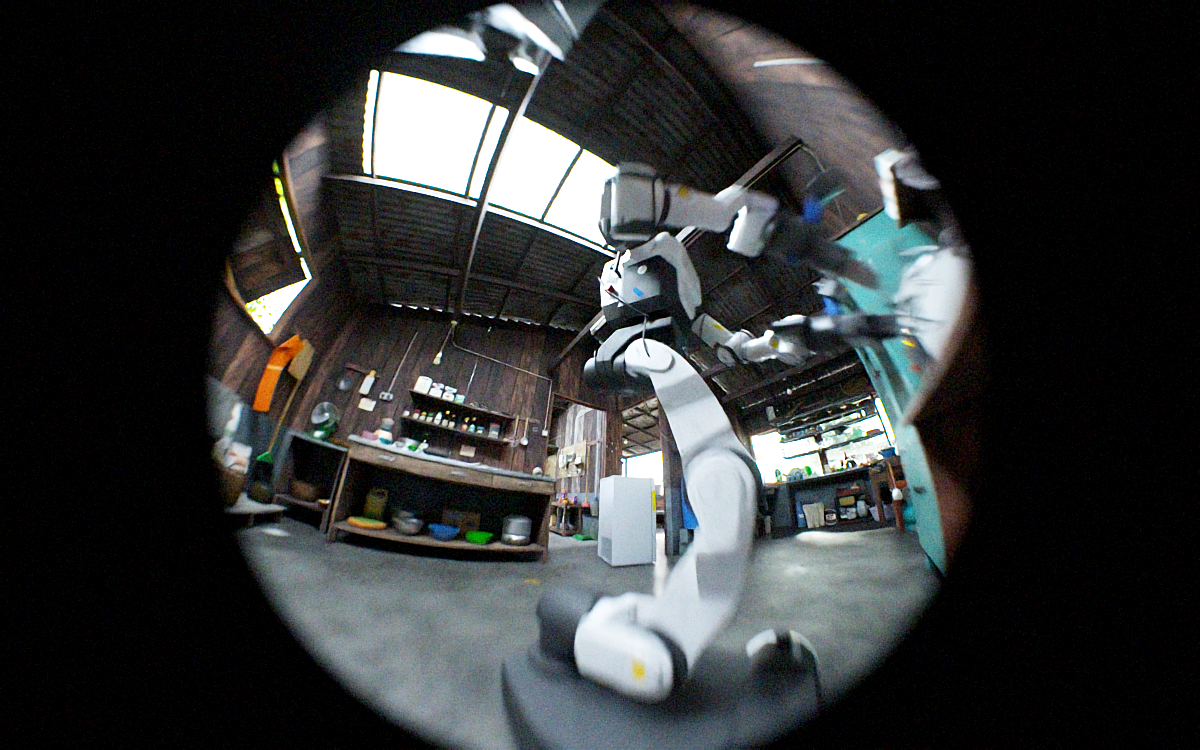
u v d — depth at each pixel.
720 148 1.495
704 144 1.465
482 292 2.707
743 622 0.699
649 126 1.316
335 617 0.383
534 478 2.011
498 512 2.282
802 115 0.588
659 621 0.313
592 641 0.316
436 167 1.258
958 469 0.251
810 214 0.276
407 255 1.874
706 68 0.846
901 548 0.832
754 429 4.228
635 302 0.623
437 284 2.363
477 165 1.327
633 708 0.234
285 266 0.965
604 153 1.498
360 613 0.472
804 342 0.453
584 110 1.150
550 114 1.137
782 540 2.165
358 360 1.925
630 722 0.201
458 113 0.961
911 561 0.619
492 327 3.095
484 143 1.190
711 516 0.315
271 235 0.718
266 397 0.927
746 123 1.206
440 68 0.644
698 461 0.374
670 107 1.170
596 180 1.721
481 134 1.122
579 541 3.078
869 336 0.300
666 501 2.470
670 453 2.703
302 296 1.177
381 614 0.525
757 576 1.223
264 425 0.992
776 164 0.947
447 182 1.395
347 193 1.091
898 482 1.258
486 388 2.745
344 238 1.406
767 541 2.272
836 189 0.221
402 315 2.377
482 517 2.167
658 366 0.507
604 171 1.660
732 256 2.502
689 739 0.151
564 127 1.253
